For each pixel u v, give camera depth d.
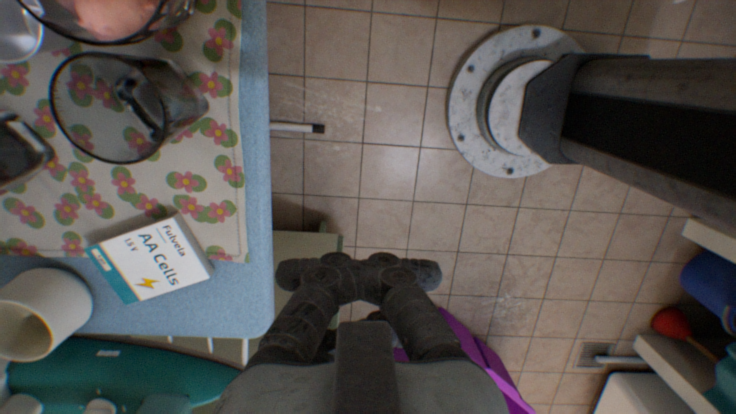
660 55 1.187
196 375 0.478
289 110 1.202
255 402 0.100
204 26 0.342
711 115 0.641
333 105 1.202
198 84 0.360
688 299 1.564
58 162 0.384
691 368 1.449
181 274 0.419
